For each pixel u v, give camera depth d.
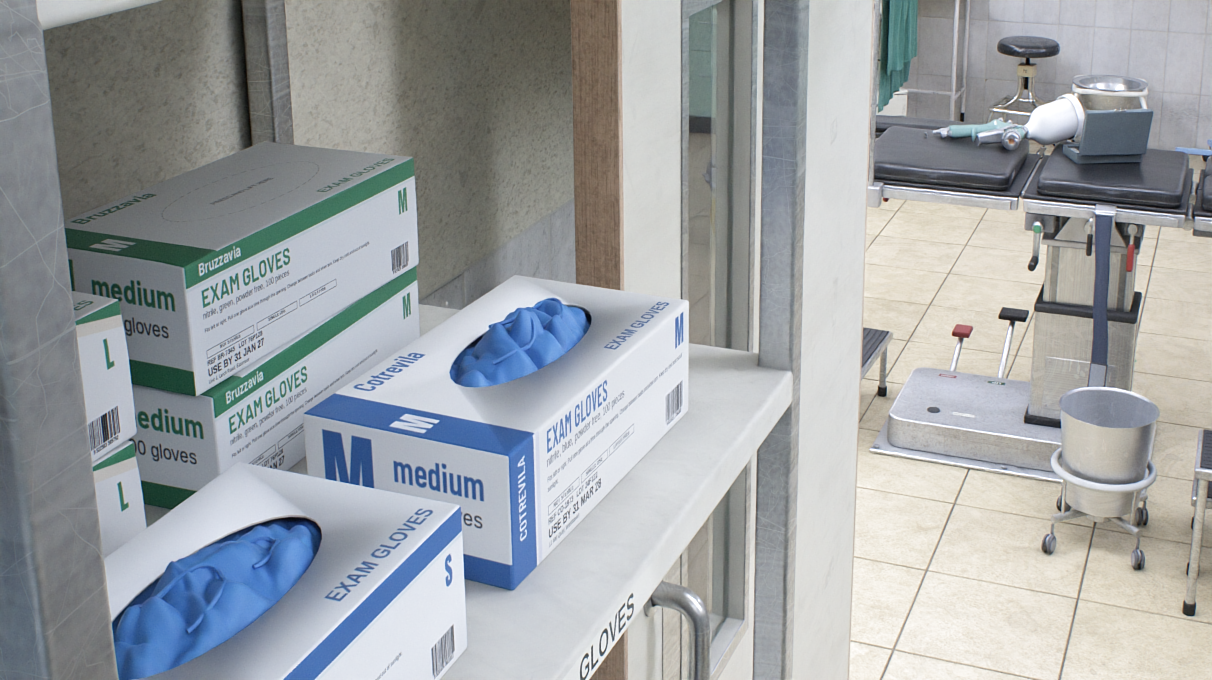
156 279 0.789
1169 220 4.301
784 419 1.016
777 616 1.059
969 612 3.973
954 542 4.326
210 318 0.802
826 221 1.972
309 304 0.886
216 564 0.619
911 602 4.029
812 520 2.064
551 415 0.770
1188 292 6.254
